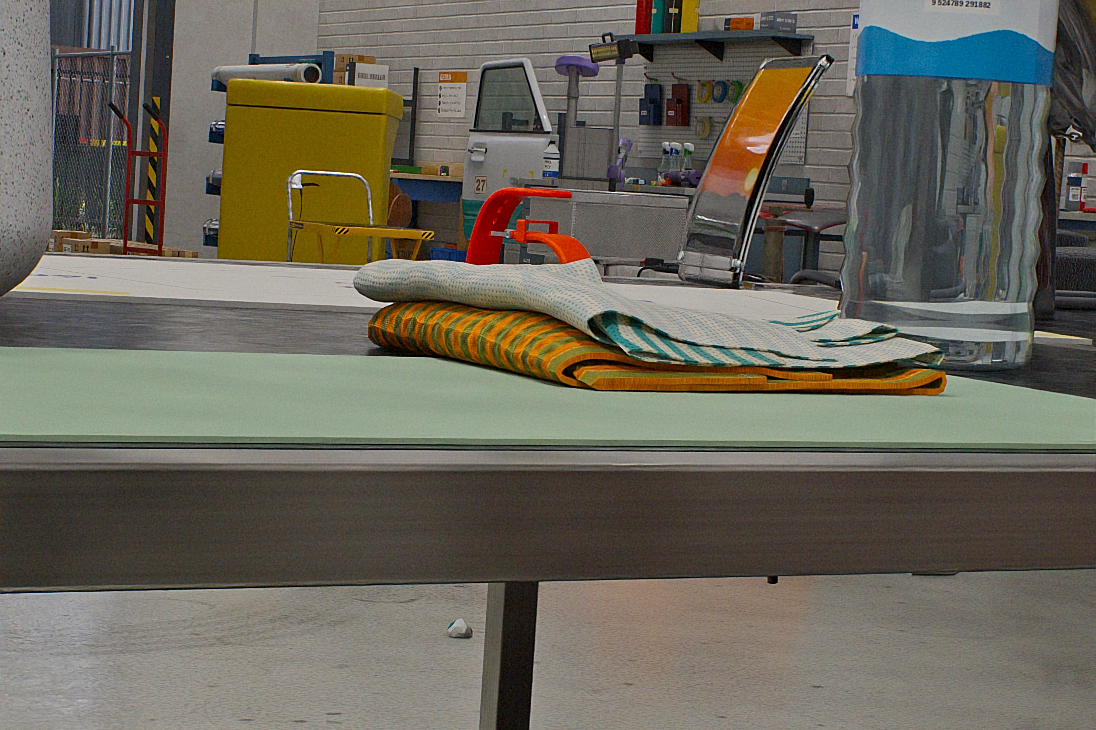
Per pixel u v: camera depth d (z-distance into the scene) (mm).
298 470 596
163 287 1303
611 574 640
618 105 10784
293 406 719
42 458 575
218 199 18362
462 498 618
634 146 14468
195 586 587
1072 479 709
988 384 990
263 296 1278
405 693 4303
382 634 4837
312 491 598
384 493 607
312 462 601
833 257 12688
